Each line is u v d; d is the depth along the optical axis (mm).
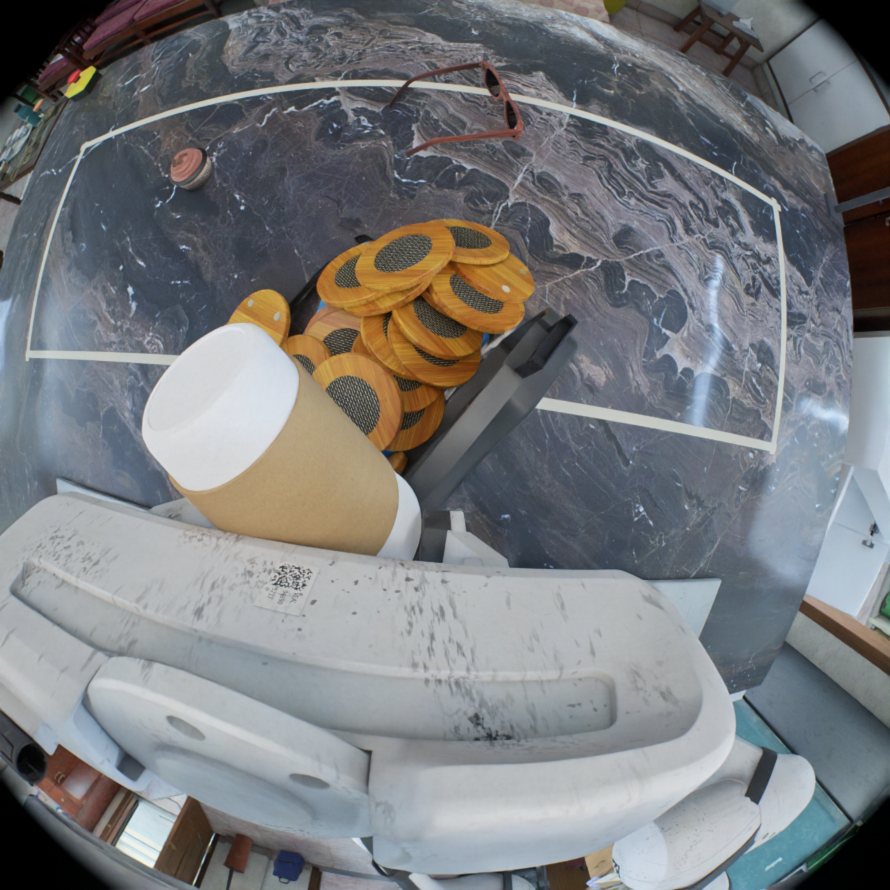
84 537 72
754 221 433
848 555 802
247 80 372
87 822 924
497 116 406
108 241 399
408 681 65
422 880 224
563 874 1425
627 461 475
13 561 50
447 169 417
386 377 345
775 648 549
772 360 465
